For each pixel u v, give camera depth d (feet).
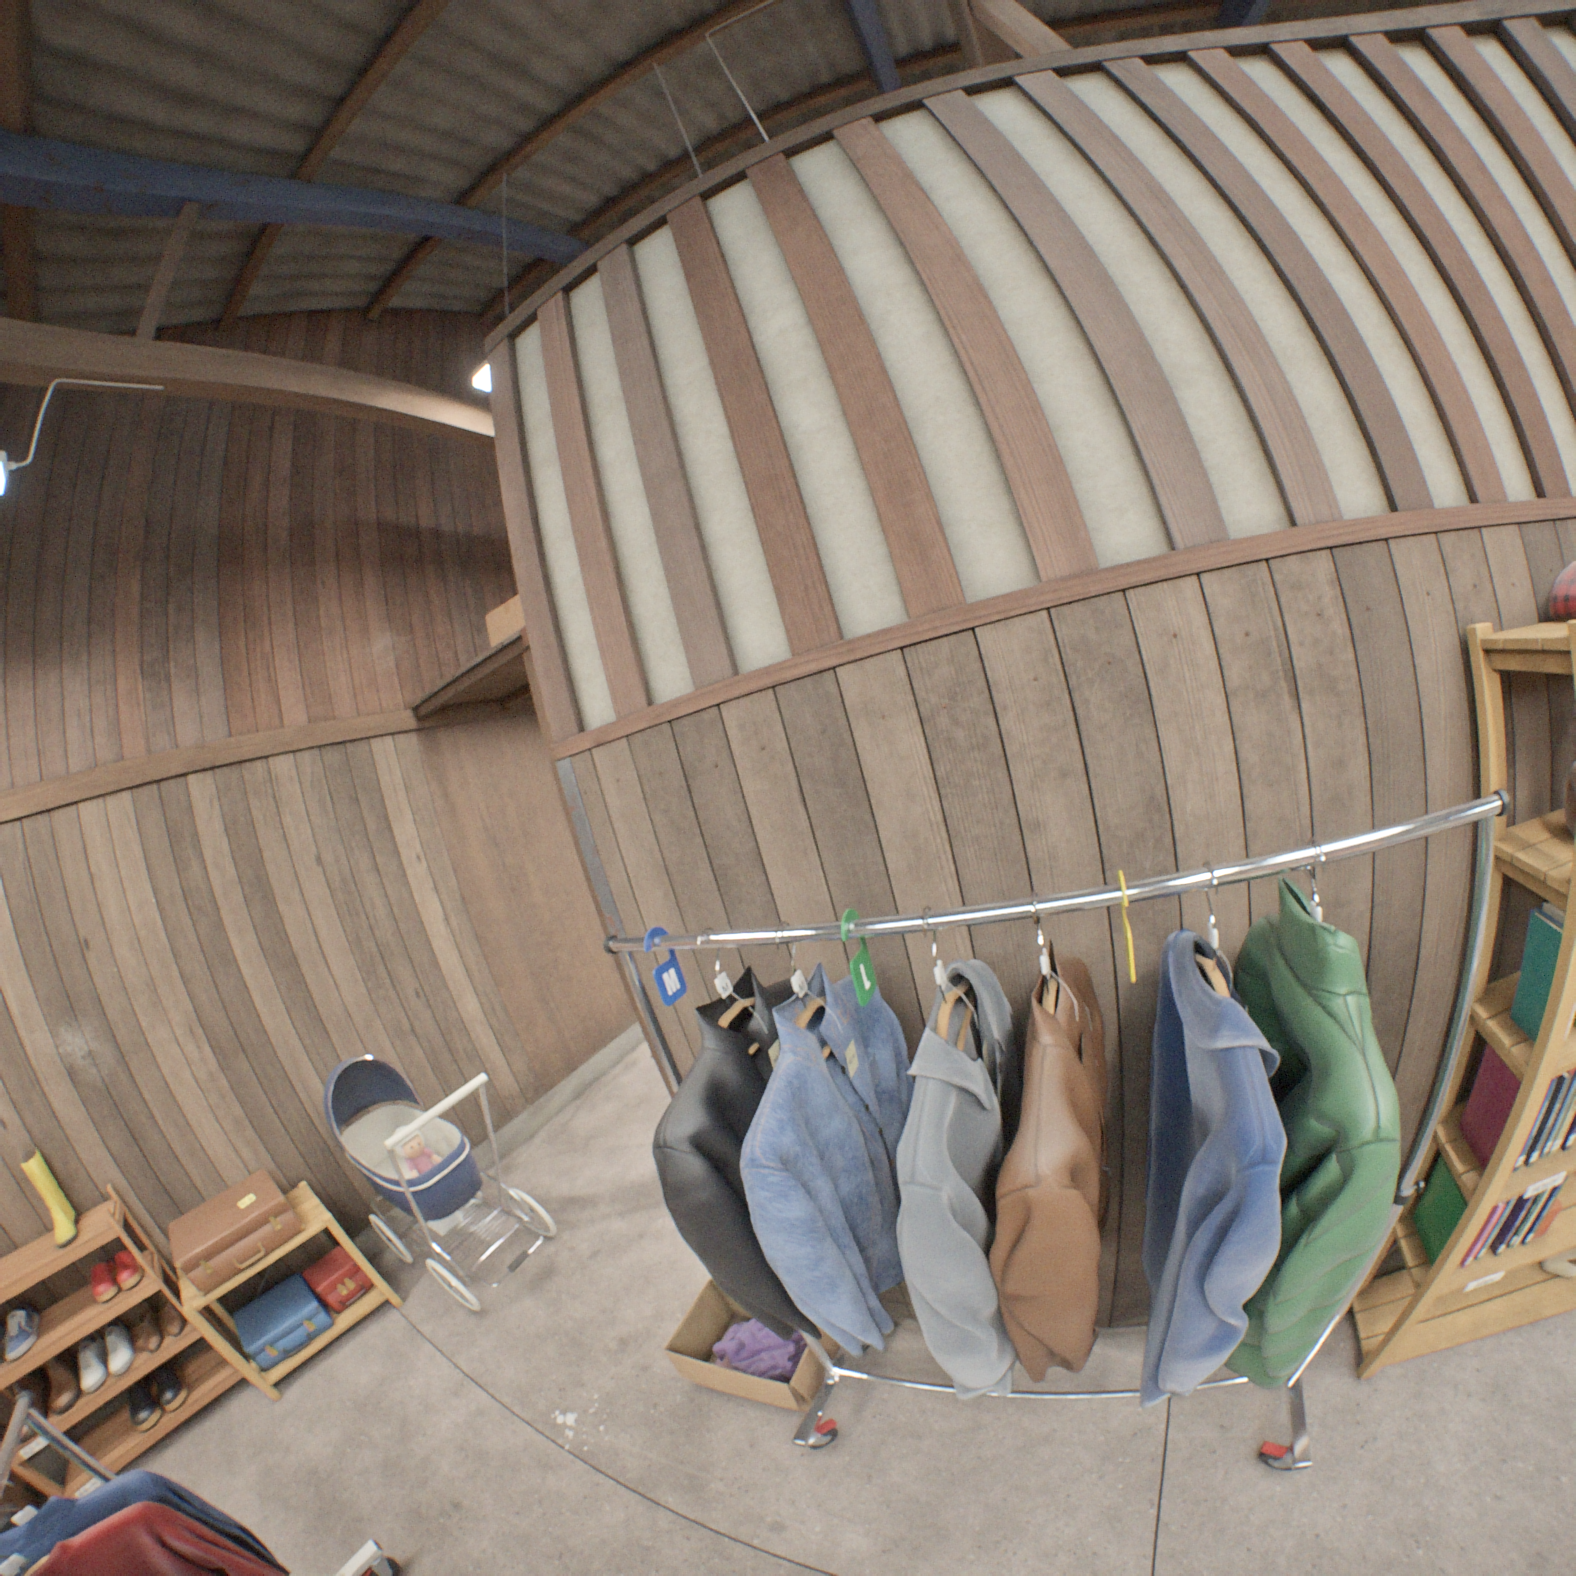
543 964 10.514
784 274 2.737
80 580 3.057
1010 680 2.743
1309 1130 1.163
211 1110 4.119
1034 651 2.662
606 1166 7.887
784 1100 2.014
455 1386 3.260
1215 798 2.427
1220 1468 1.324
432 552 9.491
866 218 2.428
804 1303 1.924
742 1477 2.484
